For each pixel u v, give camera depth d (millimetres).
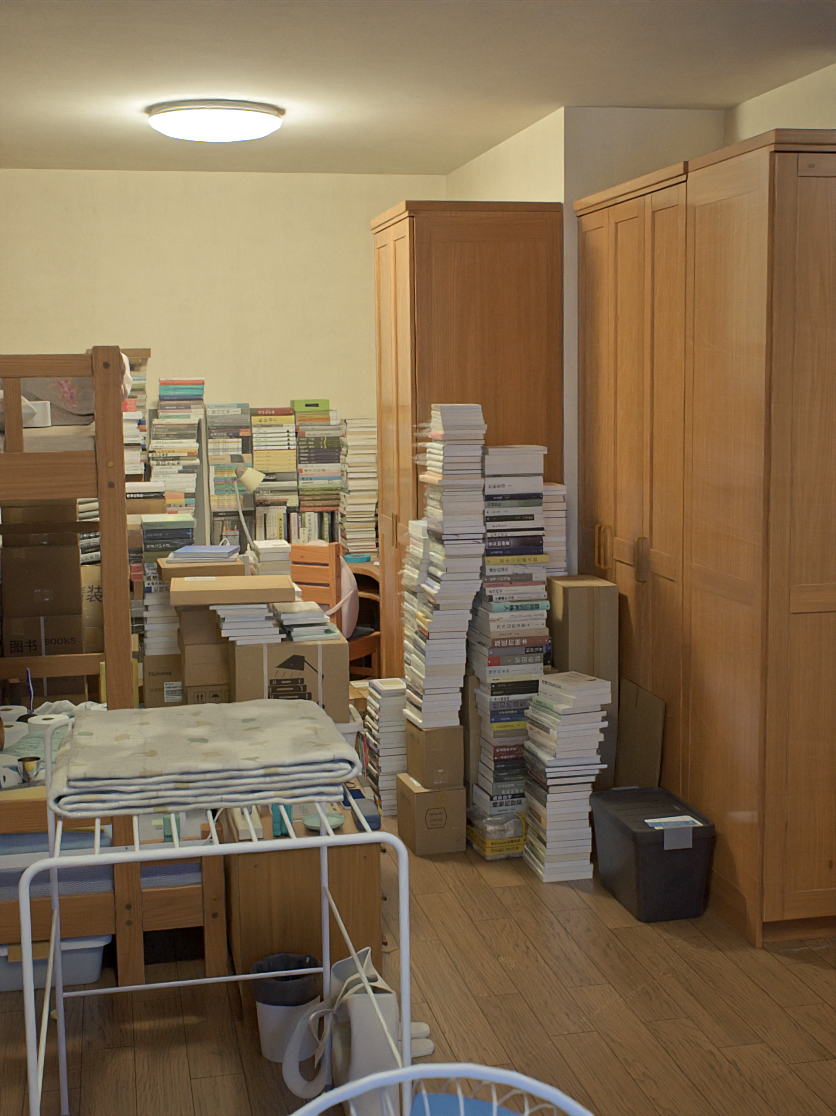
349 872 3776
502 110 5608
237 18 4093
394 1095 3229
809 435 4069
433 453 5147
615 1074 3499
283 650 4719
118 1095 3430
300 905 3759
